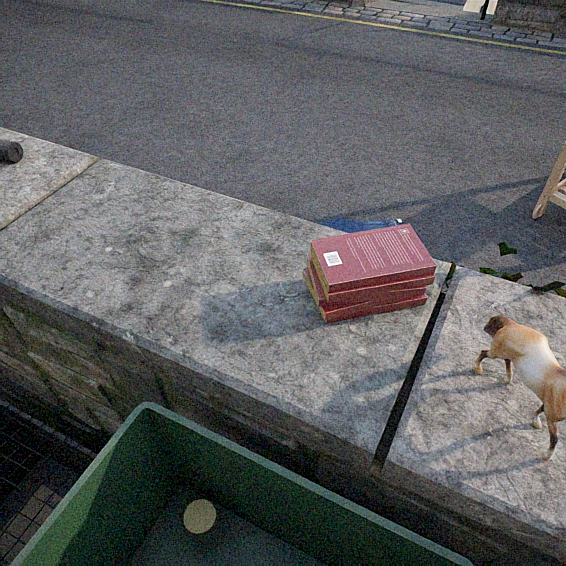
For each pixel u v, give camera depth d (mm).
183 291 835
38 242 935
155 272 870
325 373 711
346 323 778
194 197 1031
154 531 955
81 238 940
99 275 868
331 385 697
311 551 893
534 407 666
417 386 698
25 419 1345
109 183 1073
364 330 768
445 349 739
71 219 982
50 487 1528
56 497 1500
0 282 872
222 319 788
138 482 844
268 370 717
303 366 721
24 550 633
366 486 763
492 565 755
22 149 1143
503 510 579
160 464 901
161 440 862
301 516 781
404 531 641
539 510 572
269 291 830
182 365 738
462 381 698
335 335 761
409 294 764
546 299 807
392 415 739
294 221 964
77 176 1098
